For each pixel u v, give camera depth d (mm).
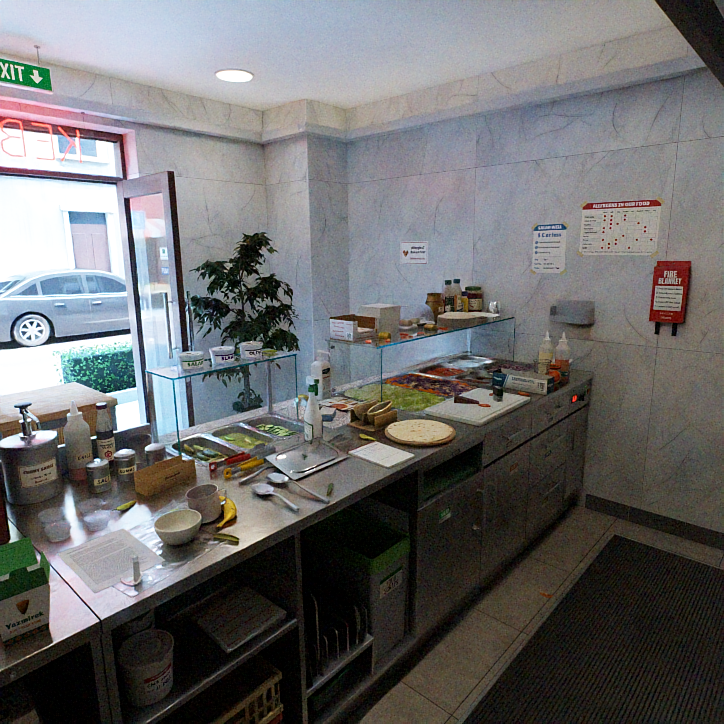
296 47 2908
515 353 3551
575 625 2341
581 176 3088
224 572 1777
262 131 4256
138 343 3802
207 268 3635
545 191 3243
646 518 3142
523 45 2919
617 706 1926
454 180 3651
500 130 3372
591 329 3190
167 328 3318
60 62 3093
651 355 2990
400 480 1998
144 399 3888
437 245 3828
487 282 3606
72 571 1264
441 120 3563
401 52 3001
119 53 2964
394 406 2555
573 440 3039
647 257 2924
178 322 3342
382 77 3434
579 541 3003
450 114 3497
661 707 1918
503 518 2539
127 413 5489
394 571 1947
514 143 3325
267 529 1444
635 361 3052
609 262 3060
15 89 2928
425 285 3955
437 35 2767
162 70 3251
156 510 1557
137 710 1259
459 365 3423
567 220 3182
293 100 3937
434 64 3203
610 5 2447
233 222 4164
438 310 3245
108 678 1137
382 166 4047
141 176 3585
